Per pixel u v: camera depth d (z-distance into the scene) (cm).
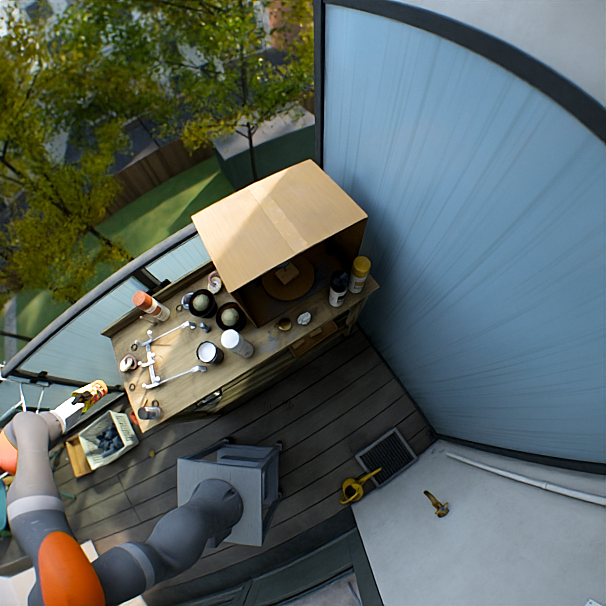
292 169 85.6
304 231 75.2
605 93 20.3
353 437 161.3
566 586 22.0
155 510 136.3
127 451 152.2
